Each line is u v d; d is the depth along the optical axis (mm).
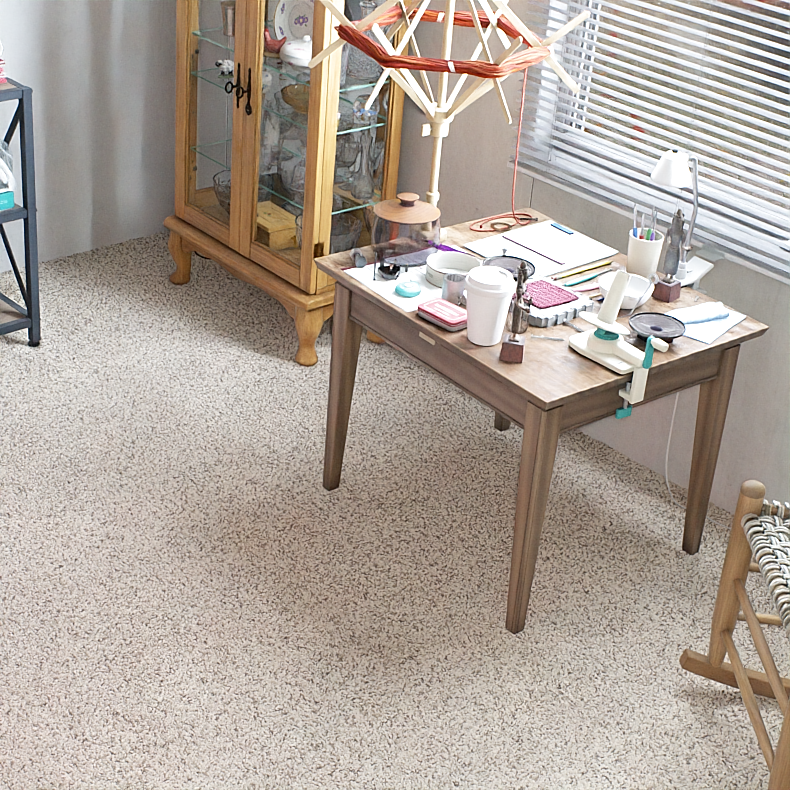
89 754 2561
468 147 3651
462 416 3655
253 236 3854
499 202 3626
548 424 2723
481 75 2873
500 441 3570
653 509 3358
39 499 3210
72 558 3037
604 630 2966
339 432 3252
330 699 2727
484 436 3580
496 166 3601
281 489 3315
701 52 3198
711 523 3333
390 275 3014
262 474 3360
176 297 4099
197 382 3702
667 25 3090
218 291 4163
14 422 3480
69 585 2966
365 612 2957
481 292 2743
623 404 2811
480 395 2844
